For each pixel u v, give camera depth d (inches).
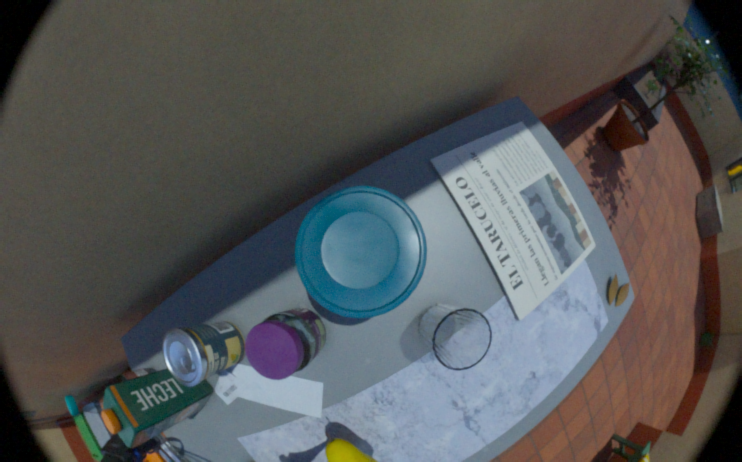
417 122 15.53
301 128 10.16
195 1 2.74
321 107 9.64
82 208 4.27
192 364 7.26
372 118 12.51
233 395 10.75
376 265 7.79
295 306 12.17
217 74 5.29
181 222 9.97
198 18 3.25
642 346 34.86
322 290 7.63
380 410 10.70
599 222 12.92
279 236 13.08
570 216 12.74
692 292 34.97
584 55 16.19
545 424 33.68
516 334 11.45
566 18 8.83
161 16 2.41
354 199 8.33
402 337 11.72
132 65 2.87
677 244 41.64
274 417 10.54
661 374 29.48
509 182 13.33
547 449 31.30
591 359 10.56
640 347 34.93
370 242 7.97
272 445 9.96
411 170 13.87
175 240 10.71
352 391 11.04
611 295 11.45
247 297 12.28
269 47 5.59
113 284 8.66
